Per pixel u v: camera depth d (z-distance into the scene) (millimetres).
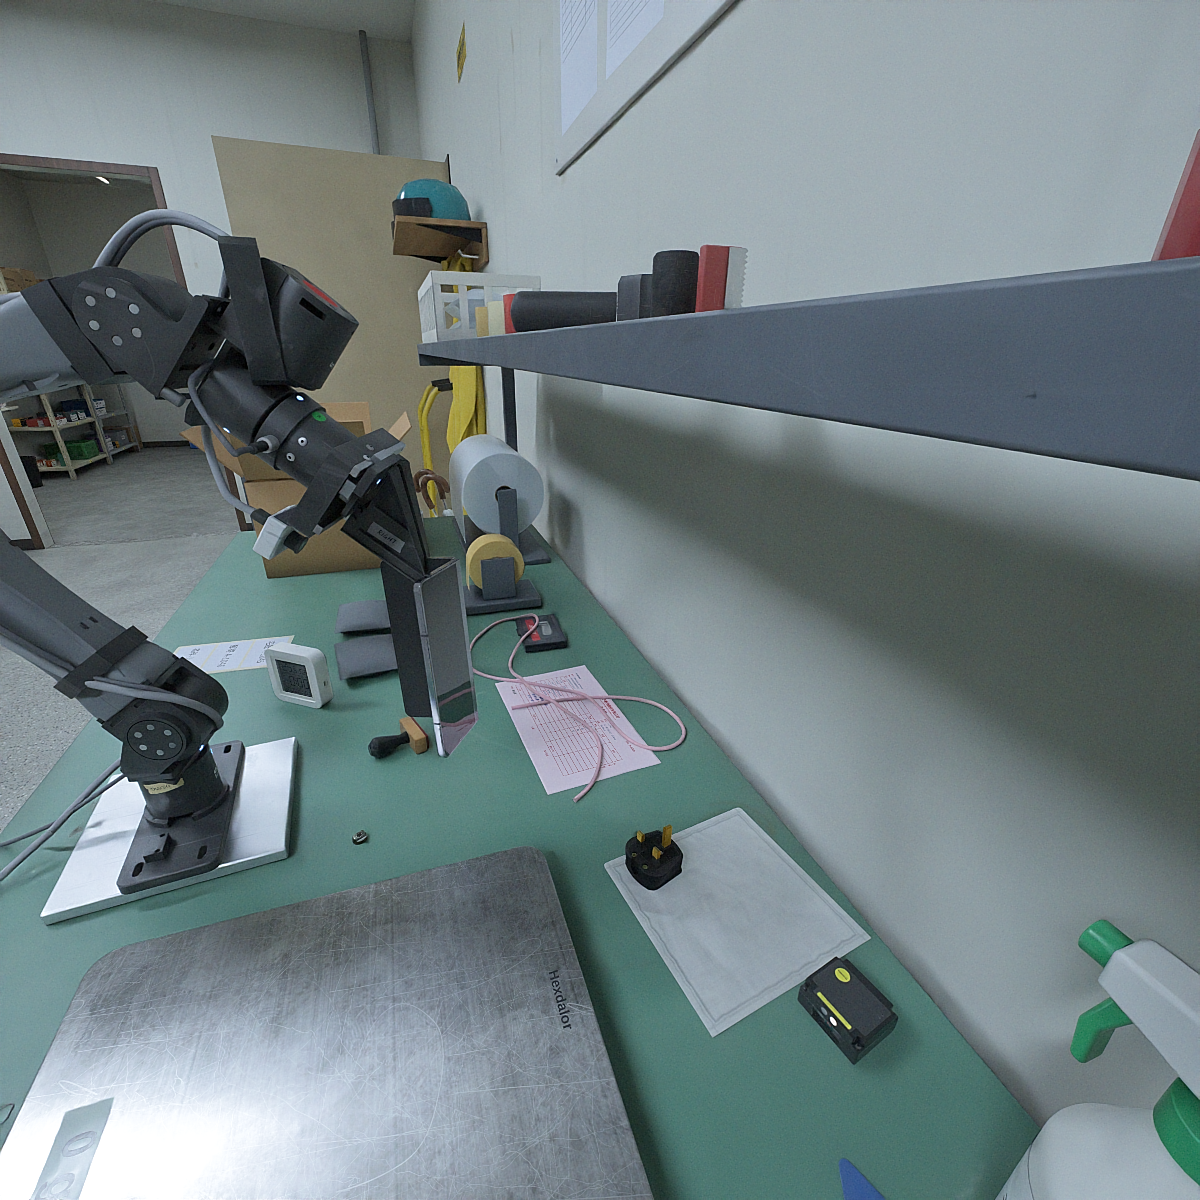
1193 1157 197
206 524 4464
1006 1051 437
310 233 2502
